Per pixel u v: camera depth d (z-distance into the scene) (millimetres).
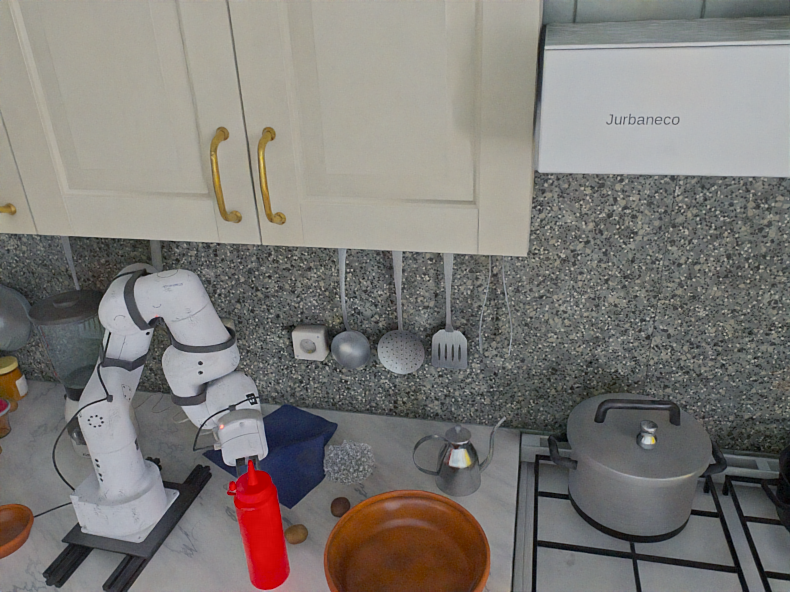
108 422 1060
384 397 1476
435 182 885
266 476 1014
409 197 908
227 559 1128
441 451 1250
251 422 1067
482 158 853
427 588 1047
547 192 1188
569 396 1369
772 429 1301
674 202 1147
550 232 1220
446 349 1384
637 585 1051
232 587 1074
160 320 1426
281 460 1354
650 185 1143
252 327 1470
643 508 1082
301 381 1508
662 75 638
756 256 1157
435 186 889
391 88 840
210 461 1371
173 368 1038
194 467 1355
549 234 1222
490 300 1310
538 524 1233
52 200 1032
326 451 1386
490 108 823
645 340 1275
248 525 999
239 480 1007
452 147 859
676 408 1123
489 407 1426
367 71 837
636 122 662
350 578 1071
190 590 1072
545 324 1307
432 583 1056
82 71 924
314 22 824
